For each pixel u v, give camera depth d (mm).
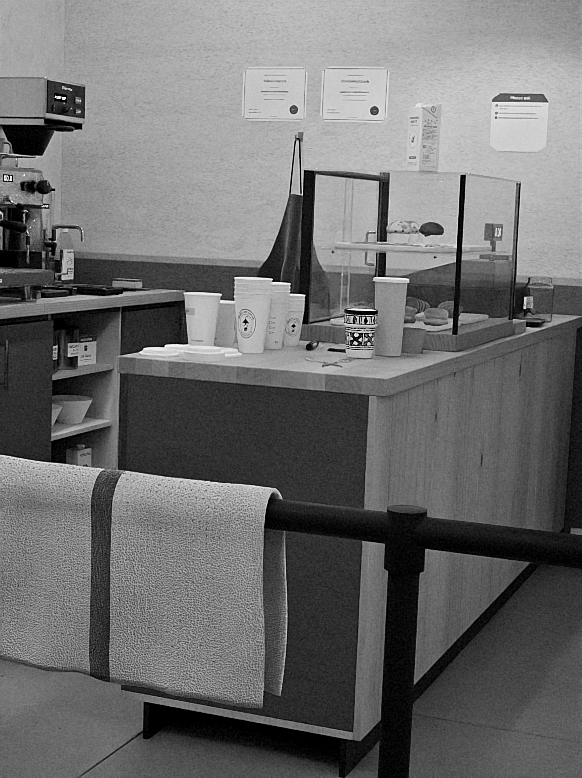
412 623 1386
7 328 4568
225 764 3133
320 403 2989
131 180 5805
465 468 3723
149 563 1478
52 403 5228
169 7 5660
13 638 1552
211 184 5671
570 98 5097
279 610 1471
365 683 3037
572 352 5110
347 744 3078
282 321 3441
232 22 5563
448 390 3490
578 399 5201
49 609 1525
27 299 4755
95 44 5803
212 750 3211
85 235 5914
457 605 3769
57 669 1528
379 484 3011
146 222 5799
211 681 1461
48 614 1526
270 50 5515
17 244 4974
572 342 5093
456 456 3621
